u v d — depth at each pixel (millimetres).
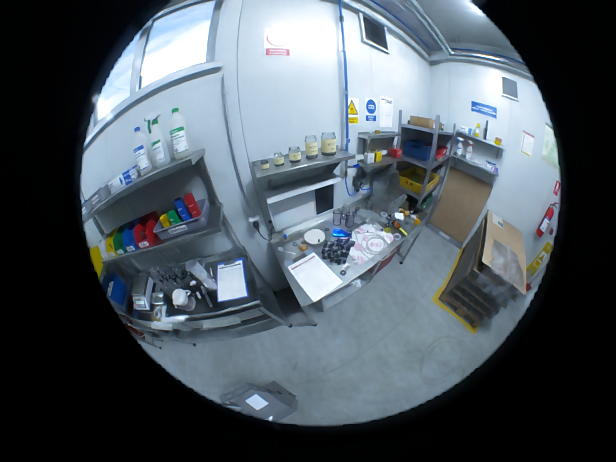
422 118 1060
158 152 341
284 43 531
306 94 755
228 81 507
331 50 673
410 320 900
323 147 846
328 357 697
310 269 816
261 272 1158
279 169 702
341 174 1162
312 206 1072
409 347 617
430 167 1123
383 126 1189
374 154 1121
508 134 618
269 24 421
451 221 1693
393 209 1307
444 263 1411
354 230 1109
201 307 479
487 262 550
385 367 491
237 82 538
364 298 1276
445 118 1445
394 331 843
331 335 922
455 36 516
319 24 533
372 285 1411
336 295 1195
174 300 390
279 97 689
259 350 705
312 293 668
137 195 386
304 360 665
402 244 1029
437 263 1453
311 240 1005
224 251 863
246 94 592
